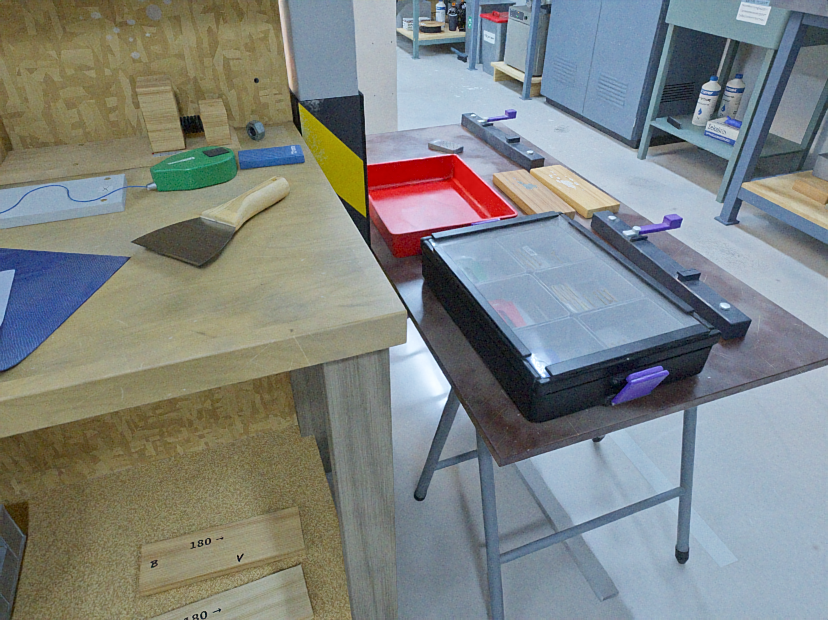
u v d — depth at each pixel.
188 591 1.039
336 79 0.917
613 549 1.273
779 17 2.218
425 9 5.328
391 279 1.039
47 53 0.793
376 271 0.575
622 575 1.225
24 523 1.152
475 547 1.278
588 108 3.496
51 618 1.001
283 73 0.913
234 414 1.281
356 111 0.951
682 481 1.169
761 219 2.555
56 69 0.807
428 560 1.254
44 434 1.140
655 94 2.929
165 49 0.839
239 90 0.904
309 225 0.655
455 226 1.083
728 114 2.945
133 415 1.188
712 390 0.804
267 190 0.676
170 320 0.510
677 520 1.332
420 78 4.529
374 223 1.202
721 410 1.614
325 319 0.510
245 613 0.986
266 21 0.863
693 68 3.079
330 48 0.887
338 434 0.625
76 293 0.542
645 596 1.188
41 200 0.681
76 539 1.123
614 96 3.252
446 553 1.267
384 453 0.671
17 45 0.777
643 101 3.088
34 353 0.474
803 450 1.497
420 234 1.073
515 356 0.740
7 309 0.521
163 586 1.030
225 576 1.061
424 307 0.968
